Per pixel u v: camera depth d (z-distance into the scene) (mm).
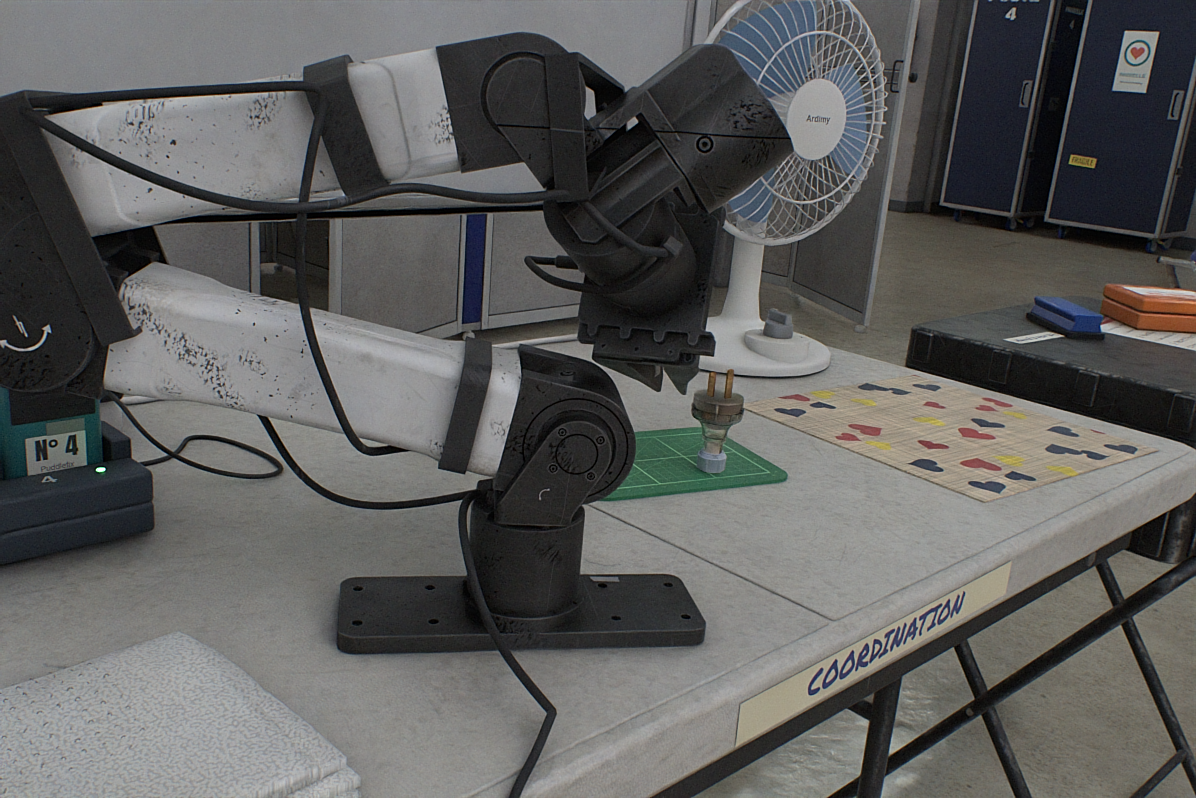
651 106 529
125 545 681
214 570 659
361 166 522
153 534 699
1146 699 2082
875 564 743
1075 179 8675
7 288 508
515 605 594
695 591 682
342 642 580
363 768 490
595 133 517
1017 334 1456
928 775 1794
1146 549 1279
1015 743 1904
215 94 495
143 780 435
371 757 498
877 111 1183
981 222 9694
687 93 536
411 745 509
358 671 565
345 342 552
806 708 641
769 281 5778
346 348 552
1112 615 1314
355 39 1343
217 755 454
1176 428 1237
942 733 1505
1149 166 8287
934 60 9604
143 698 487
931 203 10058
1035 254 7957
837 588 703
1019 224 9775
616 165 543
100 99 486
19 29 1095
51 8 1109
